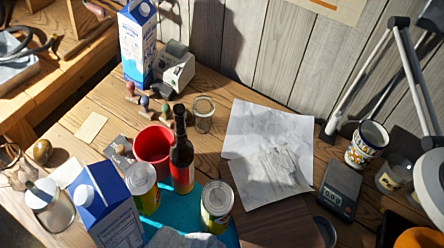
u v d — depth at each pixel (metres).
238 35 0.860
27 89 0.774
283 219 0.647
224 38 0.897
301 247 0.605
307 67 0.793
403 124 0.736
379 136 0.735
